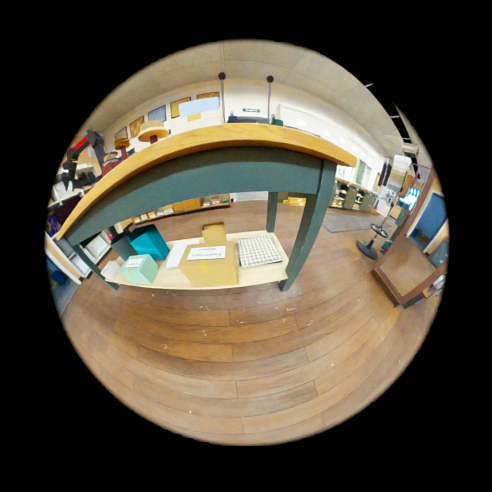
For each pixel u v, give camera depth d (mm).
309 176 257
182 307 647
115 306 465
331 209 2247
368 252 926
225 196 2339
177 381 217
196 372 298
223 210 2076
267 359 388
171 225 1737
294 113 1031
